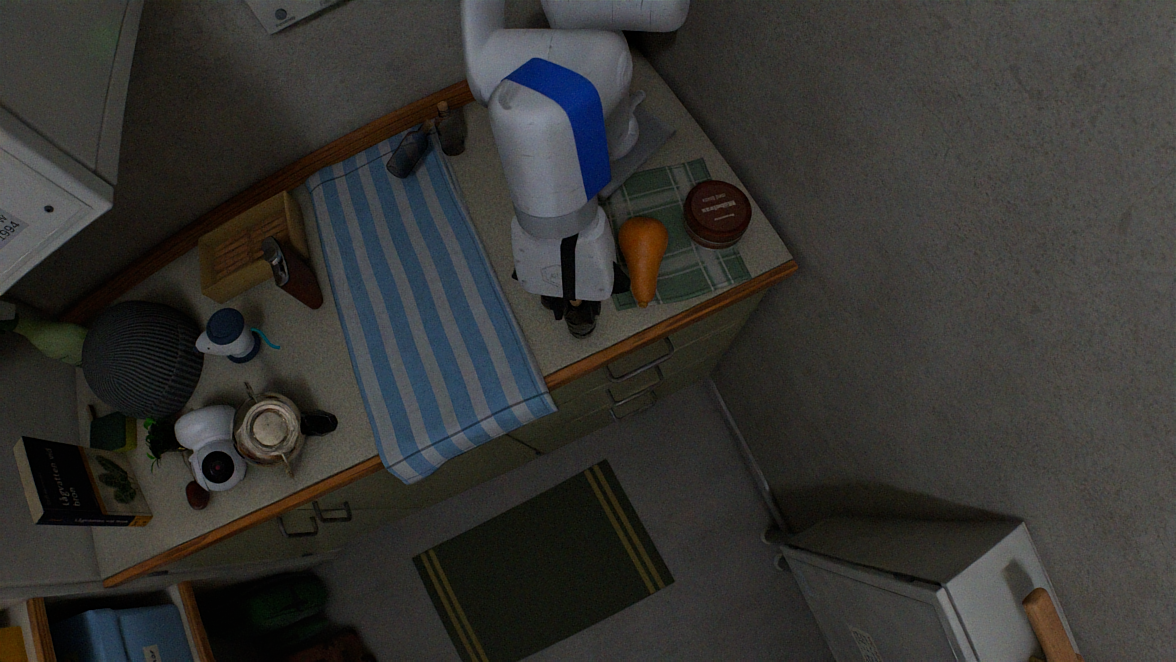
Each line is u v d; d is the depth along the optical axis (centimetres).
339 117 73.2
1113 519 31.8
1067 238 29.2
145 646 65.9
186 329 67.8
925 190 41.9
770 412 111.1
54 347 59.9
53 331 58.9
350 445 65.2
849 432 78.0
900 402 60.6
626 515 142.9
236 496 63.7
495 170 77.2
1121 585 31.8
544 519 143.8
